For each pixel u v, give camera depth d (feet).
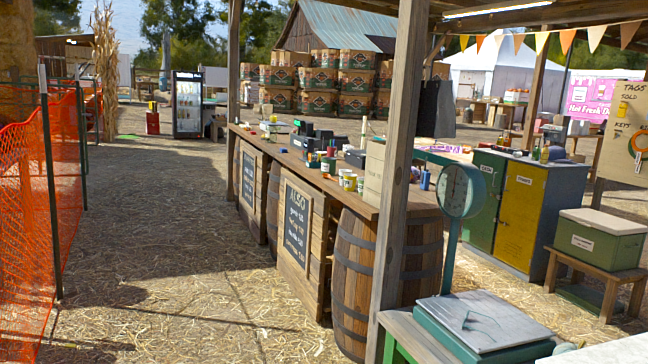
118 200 16.314
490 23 15.731
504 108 54.281
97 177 19.311
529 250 11.504
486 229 12.875
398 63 5.909
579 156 24.743
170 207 15.903
